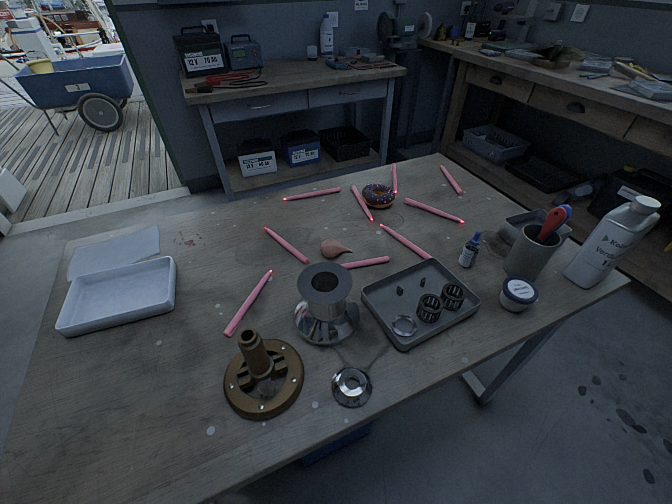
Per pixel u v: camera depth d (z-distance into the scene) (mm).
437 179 983
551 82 1536
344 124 2549
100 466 422
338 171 2192
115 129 3300
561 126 2146
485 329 579
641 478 1043
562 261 710
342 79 1715
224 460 428
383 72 1788
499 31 2168
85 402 485
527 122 2366
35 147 3034
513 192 2012
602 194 1664
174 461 427
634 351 1391
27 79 2826
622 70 1610
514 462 1084
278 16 1885
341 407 479
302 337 569
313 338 551
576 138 2080
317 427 458
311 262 713
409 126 2780
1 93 4406
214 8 1735
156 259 675
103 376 517
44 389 500
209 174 2343
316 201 896
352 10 2032
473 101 2774
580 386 1276
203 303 628
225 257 727
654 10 1555
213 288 657
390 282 657
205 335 574
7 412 1213
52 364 532
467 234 783
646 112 1236
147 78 1812
